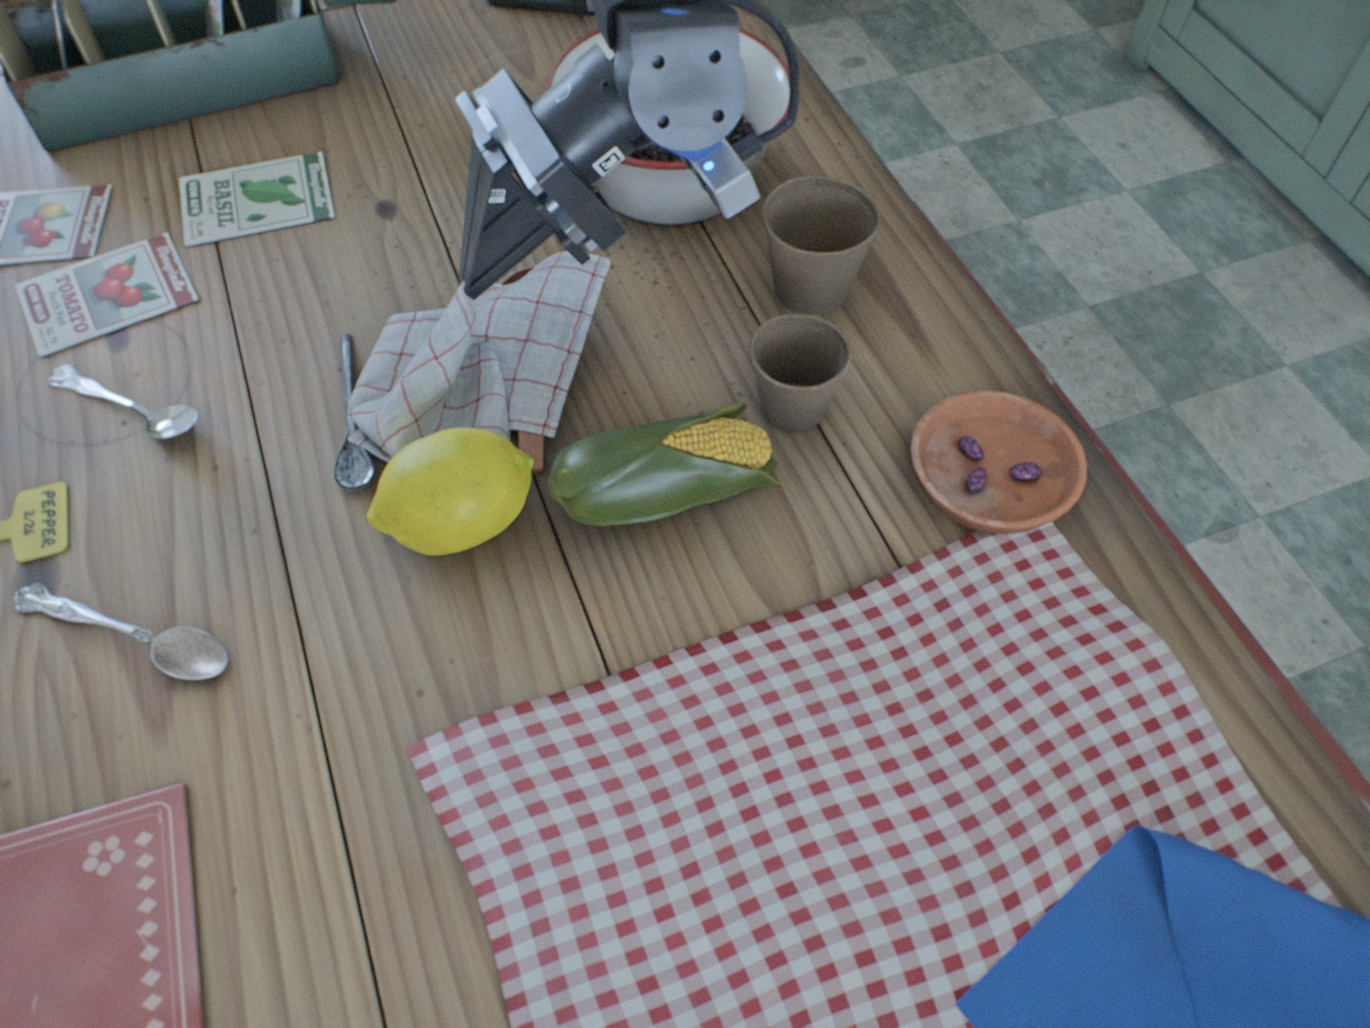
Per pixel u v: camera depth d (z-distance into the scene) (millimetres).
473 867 585
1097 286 1887
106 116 908
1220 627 670
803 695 642
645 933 566
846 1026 542
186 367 782
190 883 576
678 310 817
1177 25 2095
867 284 833
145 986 547
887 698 641
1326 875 587
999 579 687
